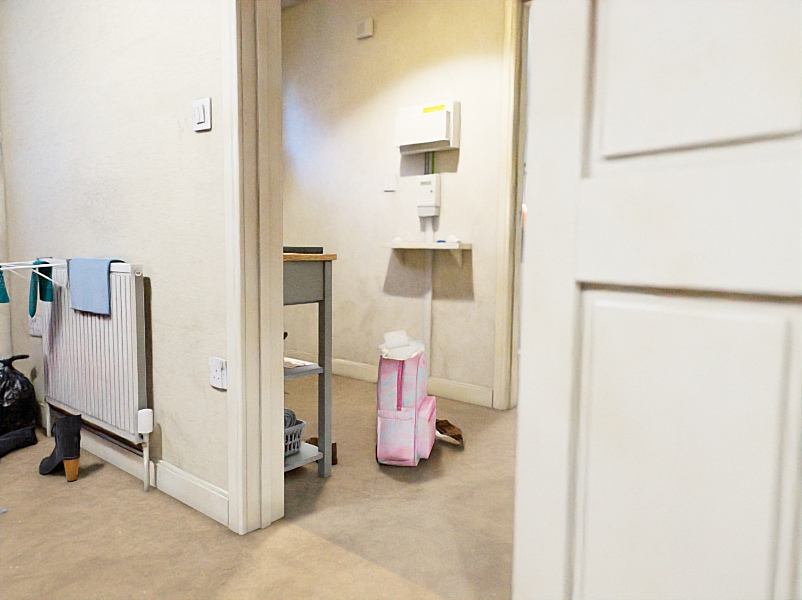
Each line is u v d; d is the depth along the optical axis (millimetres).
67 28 2191
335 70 3553
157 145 1832
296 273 1886
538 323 925
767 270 666
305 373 1946
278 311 1675
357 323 3568
